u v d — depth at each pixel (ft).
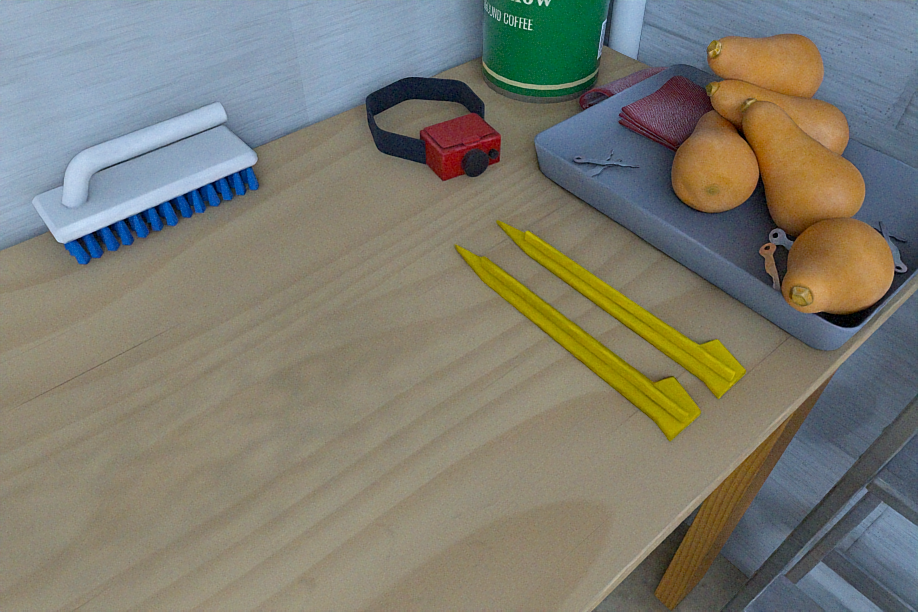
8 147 1.746
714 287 1.715
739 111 1.865
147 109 1.926
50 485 1.333
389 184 2.015
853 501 2.961
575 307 1.667
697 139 1.778
